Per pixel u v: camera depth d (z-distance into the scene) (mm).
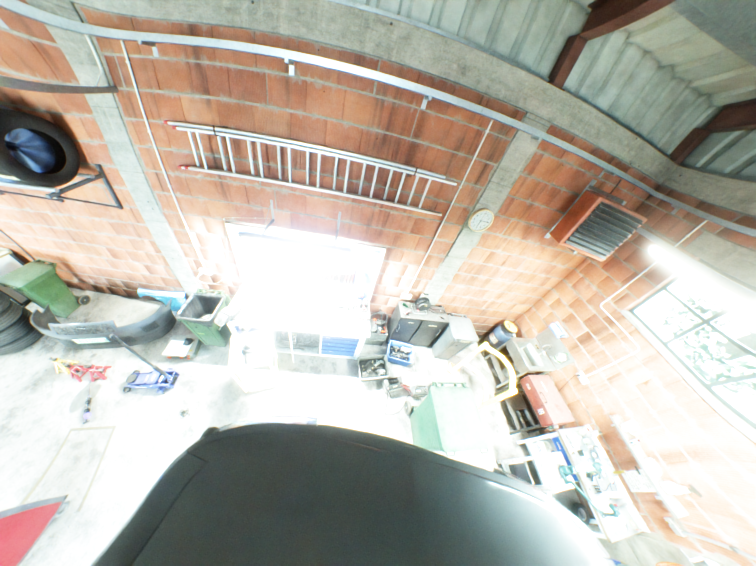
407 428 2796
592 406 2427
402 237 2532
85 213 2098
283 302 2845
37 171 1418
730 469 1284
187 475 534
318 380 3036
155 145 1685
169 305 2921
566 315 2999
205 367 2783
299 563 431
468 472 731
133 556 372
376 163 1780
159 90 1408
